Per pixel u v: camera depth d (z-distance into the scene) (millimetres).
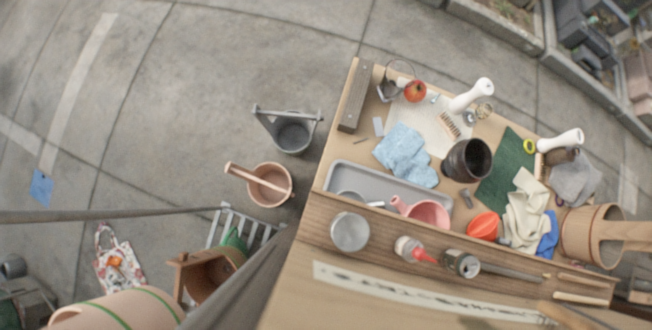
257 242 1518
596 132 1660
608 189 1595
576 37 1446
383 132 787
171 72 1645
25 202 1500
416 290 392
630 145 1661
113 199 1529
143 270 1475
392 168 746
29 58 1672
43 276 1428
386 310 263
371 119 793
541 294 550
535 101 1671
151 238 1504
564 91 1697
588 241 578
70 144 1570
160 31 1689
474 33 1729
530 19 1628
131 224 1511
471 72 1682
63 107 1607
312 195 578
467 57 1697
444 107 803
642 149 1663
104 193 1532
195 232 1517
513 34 1614
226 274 1055
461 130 794
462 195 746
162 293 478
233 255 946
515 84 1683
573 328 165
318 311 213
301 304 218
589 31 1371
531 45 1610
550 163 758
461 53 1700
